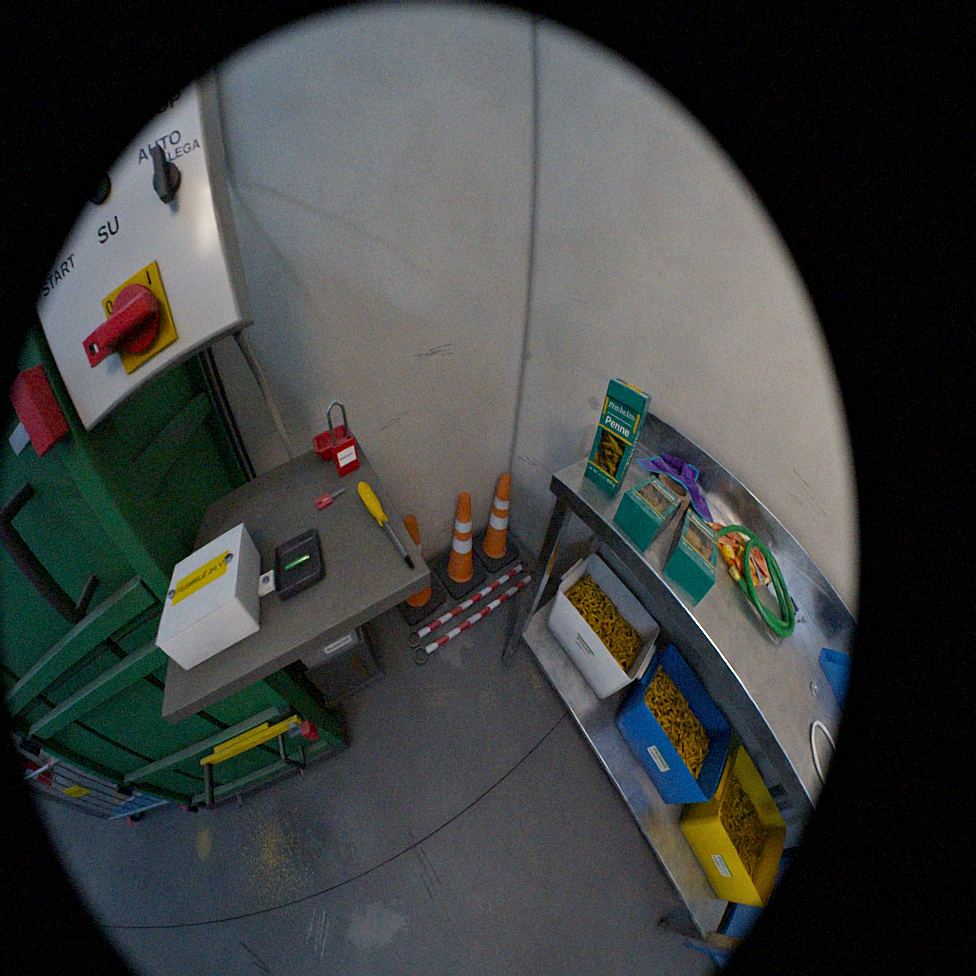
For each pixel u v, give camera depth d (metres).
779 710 0.145
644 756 0.558
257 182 0.311
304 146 0.306
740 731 0.428
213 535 0.335
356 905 0.593
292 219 0.419
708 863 0.280
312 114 0.254
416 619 1.302
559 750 0.882
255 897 0.550
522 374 1.124
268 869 0.630
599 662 0.703
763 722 0.156
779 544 0.279
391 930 0.543
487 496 1.520
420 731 0.997
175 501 0.341
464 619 1.308
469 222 0.620
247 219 0.358
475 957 0.469
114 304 0.080
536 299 0.862
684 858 0.349
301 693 0.665
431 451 1.137
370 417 0.905
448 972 0.443
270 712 0.554
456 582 1.425
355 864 0.686
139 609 0.232
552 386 0.988
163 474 0.282
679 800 0.417
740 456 0.367
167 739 0.411
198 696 0.183
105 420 0.145
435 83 0.278
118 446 0.171
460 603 1.368
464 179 0.516
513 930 0.510
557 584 1.381
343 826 0.770
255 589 0.247
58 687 0.163
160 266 0.099
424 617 1.320
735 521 0.408
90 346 0.077
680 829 0.408
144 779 0.392
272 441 0.755
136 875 0.402
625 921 0.414
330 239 0.502
